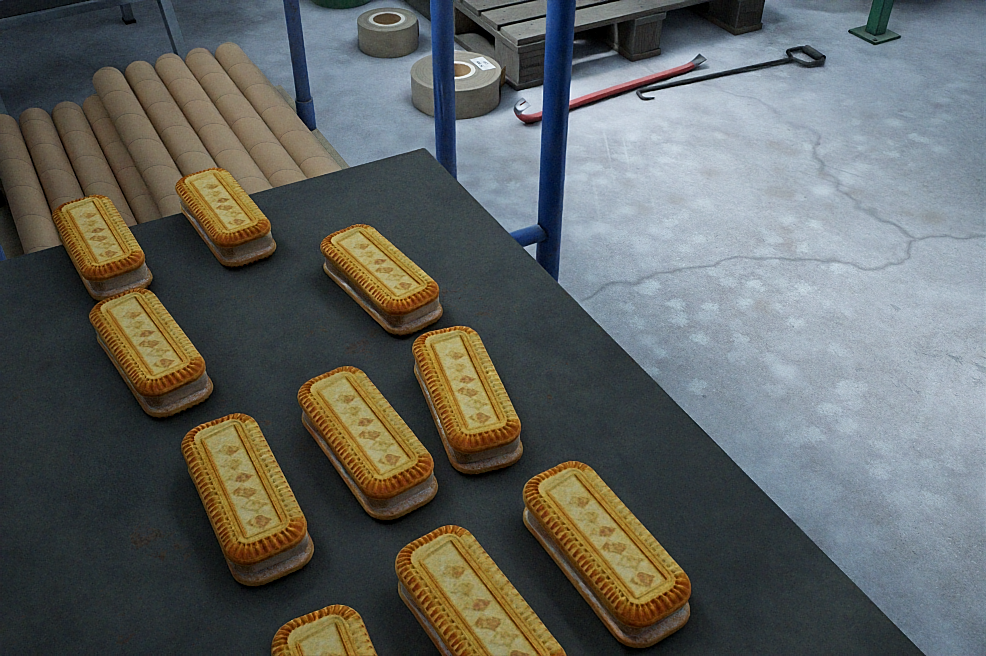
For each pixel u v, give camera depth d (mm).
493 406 427
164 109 1692
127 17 2731
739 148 2225
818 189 2093
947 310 1780
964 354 1687
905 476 1474
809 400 1599
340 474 419
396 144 2231
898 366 1663
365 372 474
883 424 1558
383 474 398
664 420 450
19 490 417
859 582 1329
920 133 2282
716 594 379
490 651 337
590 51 2616
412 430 445
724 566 389
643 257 1901
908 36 2700
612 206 2038
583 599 377
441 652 354
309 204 588
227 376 472
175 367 446
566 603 375
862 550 1369
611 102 2393
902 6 2862
